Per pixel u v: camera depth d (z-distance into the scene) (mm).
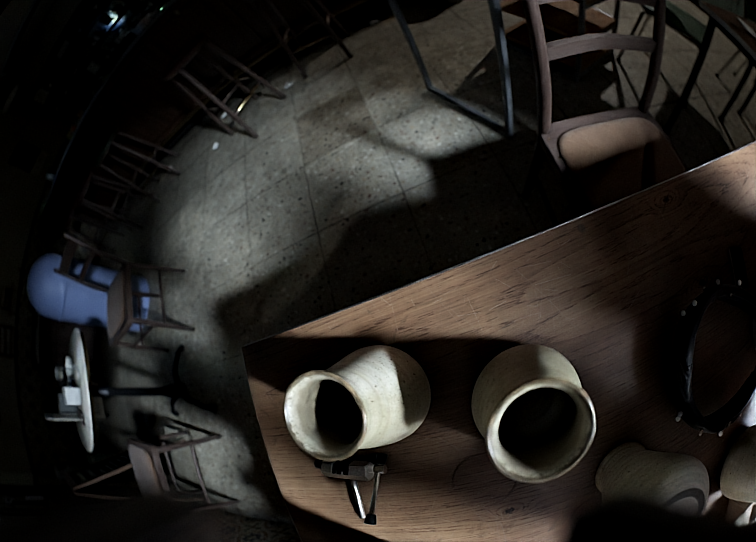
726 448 105
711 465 111
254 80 1878
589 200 481
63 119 2193
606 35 297
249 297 1360
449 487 233
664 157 405
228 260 1474
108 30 1496
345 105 1392
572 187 507
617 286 213
